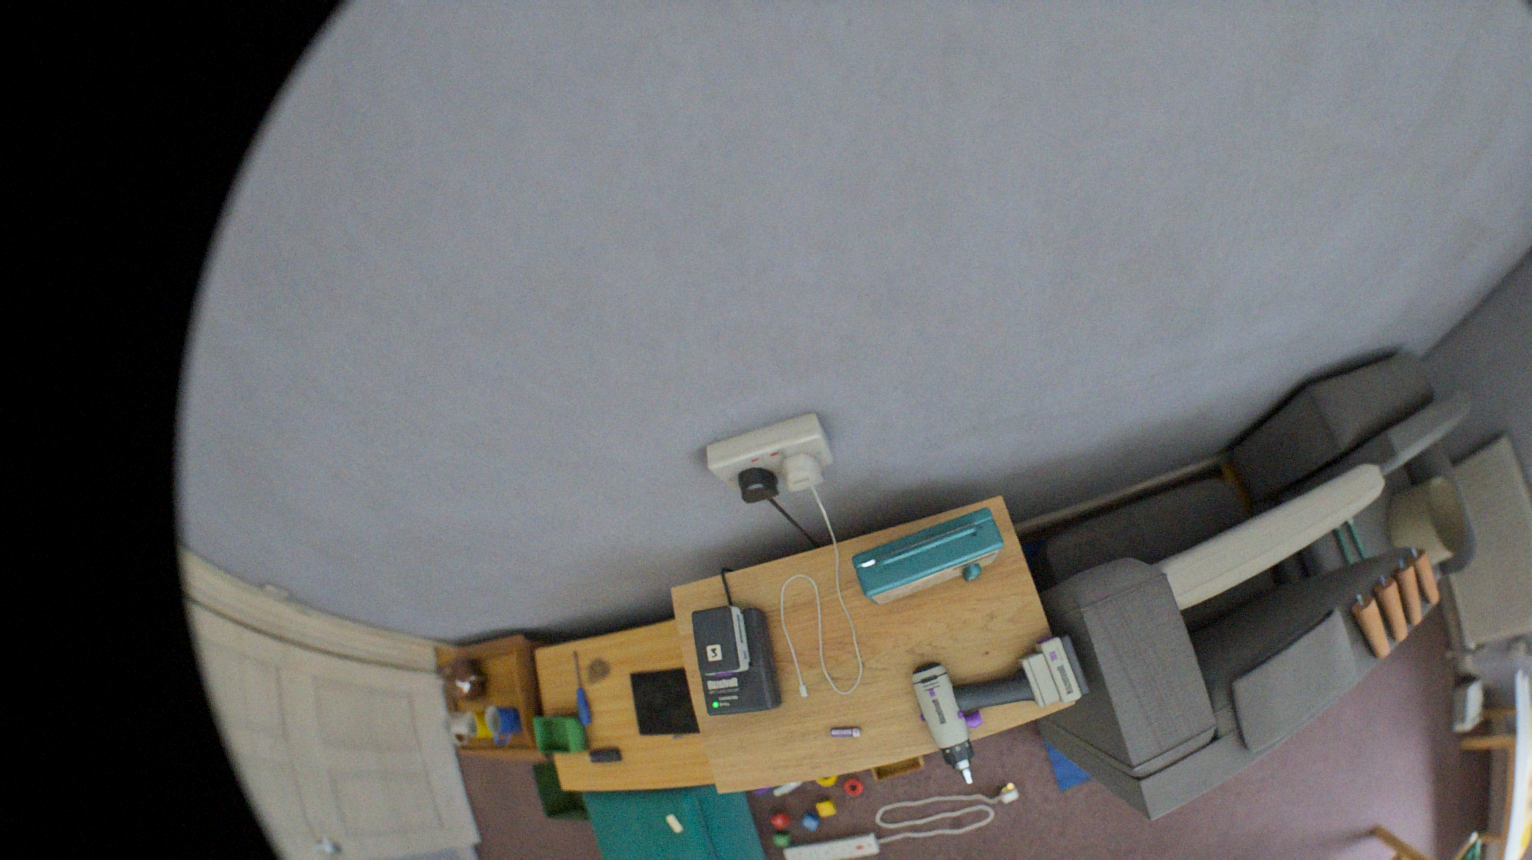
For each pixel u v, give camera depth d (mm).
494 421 337
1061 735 1048
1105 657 654
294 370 111
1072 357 611
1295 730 588
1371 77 200
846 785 1262
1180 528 1381
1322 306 659
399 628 685
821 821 1227
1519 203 338
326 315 118
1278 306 621
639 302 310
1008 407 696
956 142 276
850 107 230
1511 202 343
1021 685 670
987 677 724
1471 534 957
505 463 398
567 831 1104
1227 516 1393
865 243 343
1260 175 345
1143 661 650
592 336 317
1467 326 1041
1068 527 1596
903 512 1012
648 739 905
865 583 659
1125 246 424
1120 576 708
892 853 1189
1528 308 673
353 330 151
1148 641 661
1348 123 266
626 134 187
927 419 655
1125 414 873
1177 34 201
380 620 594
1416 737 1172
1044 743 1330
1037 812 1241
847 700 709
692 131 206
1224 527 1380
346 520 291
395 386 224
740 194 263
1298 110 261
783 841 1157
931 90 232
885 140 261
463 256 187
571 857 1057
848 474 744
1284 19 169
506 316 252
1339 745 1229
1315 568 1135
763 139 232
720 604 764
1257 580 1310
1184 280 502
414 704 1010
